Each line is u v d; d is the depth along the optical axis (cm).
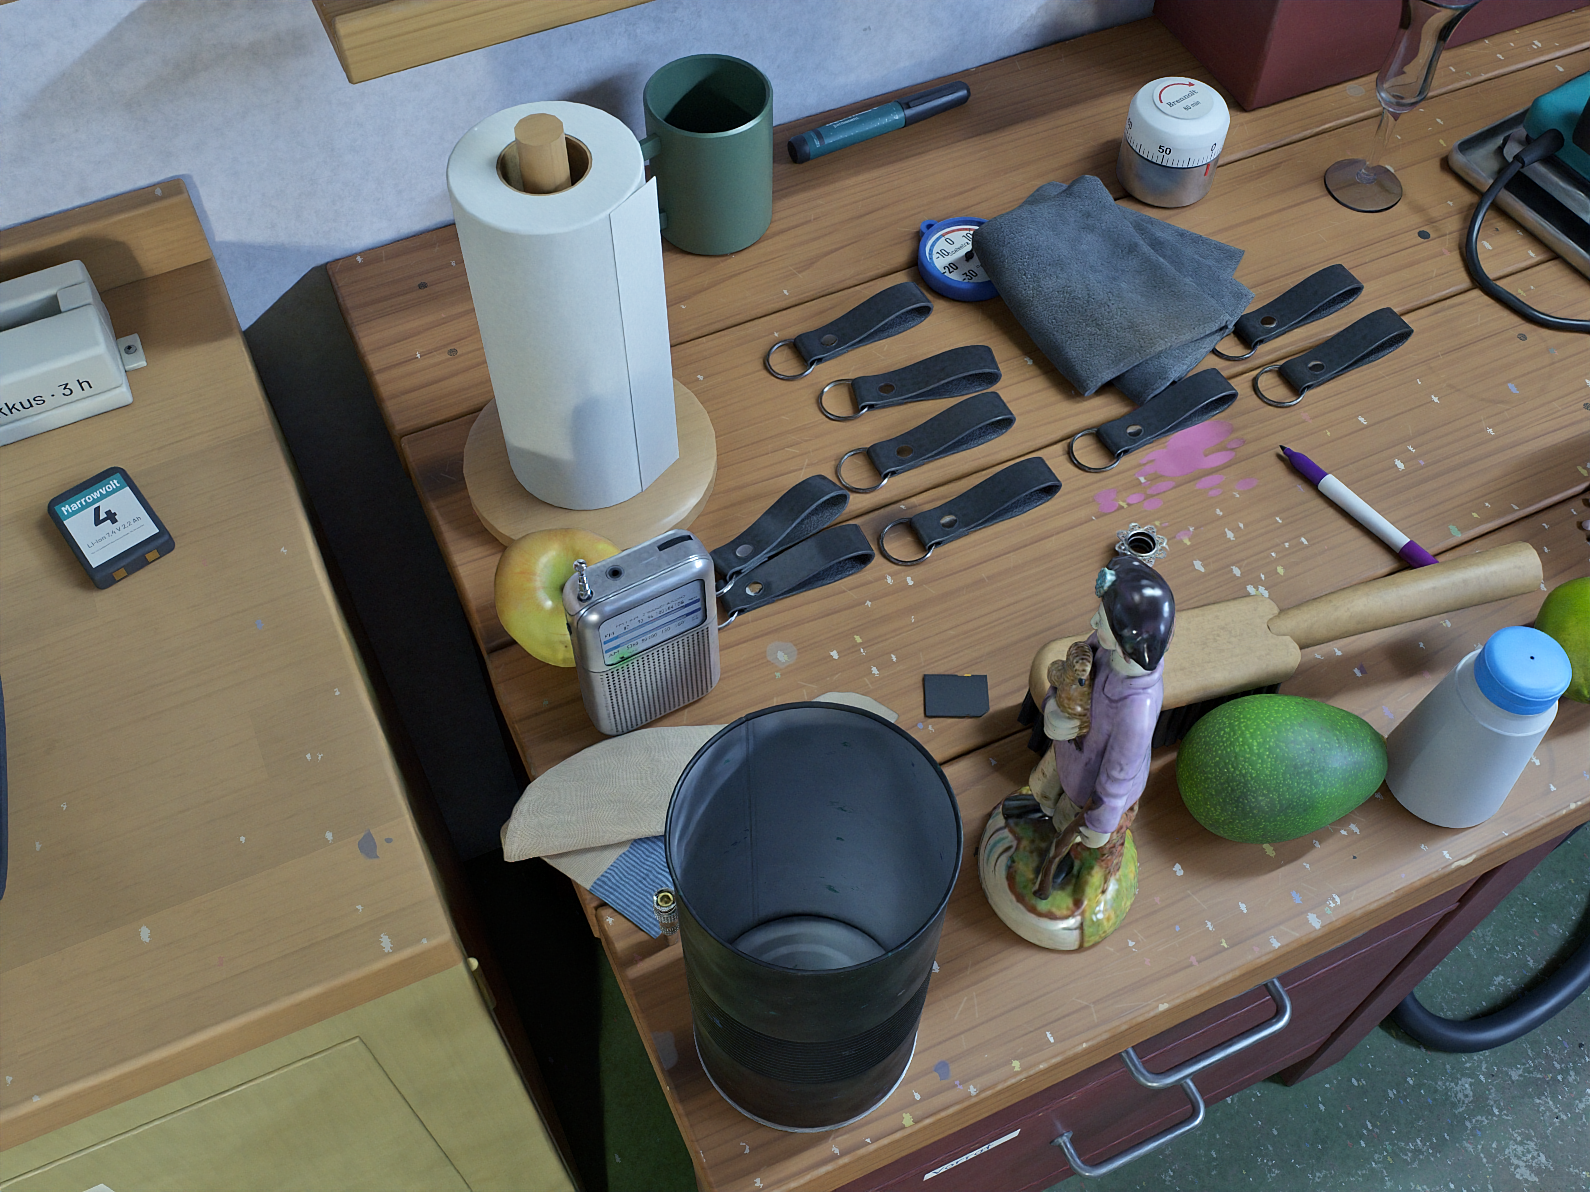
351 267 95.1
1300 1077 150.2
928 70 105.3
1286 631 73.8
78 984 65.9
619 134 69.7
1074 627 80.9
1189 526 84.5
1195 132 93.5
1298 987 111.9
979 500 83.9
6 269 84.4
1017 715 78.0
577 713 77.9
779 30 97.2
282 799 70.8
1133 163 96.8
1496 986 158.7
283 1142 81.0
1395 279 95.0
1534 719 68.2
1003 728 77.5
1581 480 86.4
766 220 95.8
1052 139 101.8
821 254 95.8
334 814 70.4
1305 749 69.4
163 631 75.8
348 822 70.2
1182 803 75.3
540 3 71.7
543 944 161.0
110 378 81.7
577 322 71.1
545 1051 154.8
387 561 121.5
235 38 81.8
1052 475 84.3
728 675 79.2
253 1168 82.1
